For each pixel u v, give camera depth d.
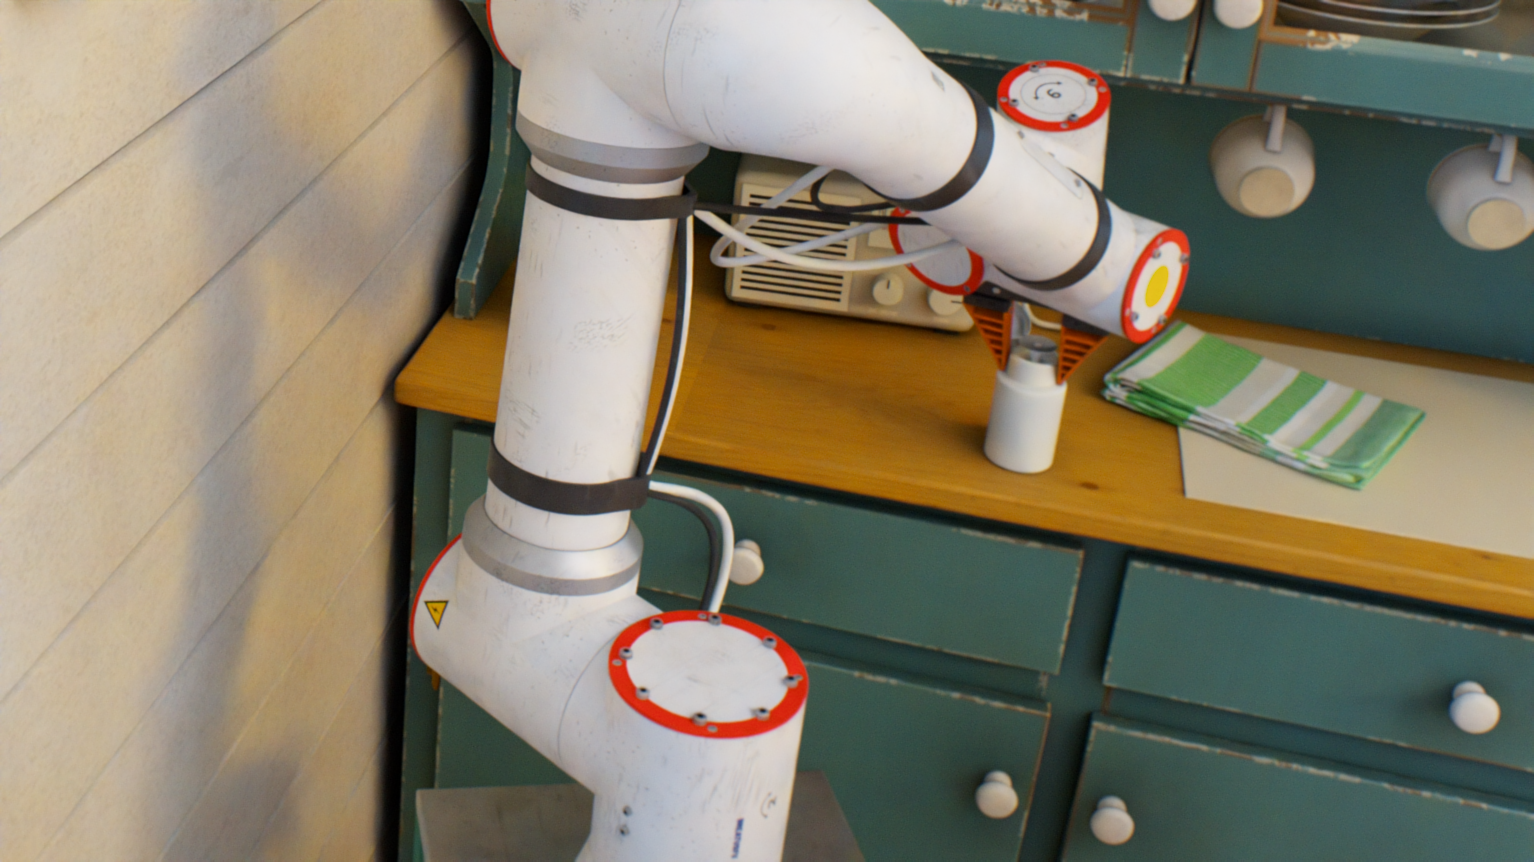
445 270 1.776
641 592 1.620
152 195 1.114
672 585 1.584
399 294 1.639
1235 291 1.709
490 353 1.660
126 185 1.077
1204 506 1.403
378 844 1.851
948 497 1.442
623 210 1.025
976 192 0.996
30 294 0.982
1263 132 1.463
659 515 1.567
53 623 1.061
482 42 1.793
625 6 0.968
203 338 1.221
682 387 1.599
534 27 1.026
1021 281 1.120
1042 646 1.464
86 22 1.003
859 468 1.468
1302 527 1.371
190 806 1.316
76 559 1.080
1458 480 1.426
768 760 0.990
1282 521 1.380
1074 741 1.499
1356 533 1.361
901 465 1.470
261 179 1.281
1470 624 1.320
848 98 0.912
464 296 1.718
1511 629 1.312
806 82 0.910
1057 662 1.463
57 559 1.056
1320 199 1.653
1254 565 1.359
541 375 1.067
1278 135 1.444
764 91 0.917
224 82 1.197
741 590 1.558
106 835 1.176
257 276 1.300
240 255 1.268
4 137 0.934
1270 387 1.560
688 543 1.564
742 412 1.556
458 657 1.133
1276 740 1.427
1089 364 1.632
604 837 1.049
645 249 1.039
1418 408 1.510
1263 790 1.425
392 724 1.831
